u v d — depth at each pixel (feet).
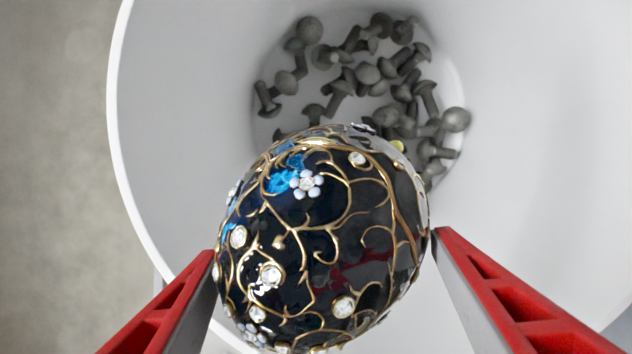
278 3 1.415
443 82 1.846
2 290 4.853
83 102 4.592
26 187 4.710
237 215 0.327
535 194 1.192
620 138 0.927
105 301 4.844
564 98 1.132
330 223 0.300
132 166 0.782
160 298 0.313
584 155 1.041
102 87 4.570
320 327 0.302
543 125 1.238
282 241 0.298
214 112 1.316
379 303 0.321
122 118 0.761
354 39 1.742
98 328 4.883
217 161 1.289
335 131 0.361
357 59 1.842
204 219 1.026
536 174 1.226
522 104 1.356
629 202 0.862
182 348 0.277
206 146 1.219
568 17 1.019
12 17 4.503
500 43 1.375
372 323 0.330
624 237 0.839
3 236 4.779
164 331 0.272
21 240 4.781
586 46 1.002
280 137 1.813
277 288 0.294
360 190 0.316
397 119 1.738
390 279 0.319
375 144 0.355
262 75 1.854
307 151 0.335
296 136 0.362
